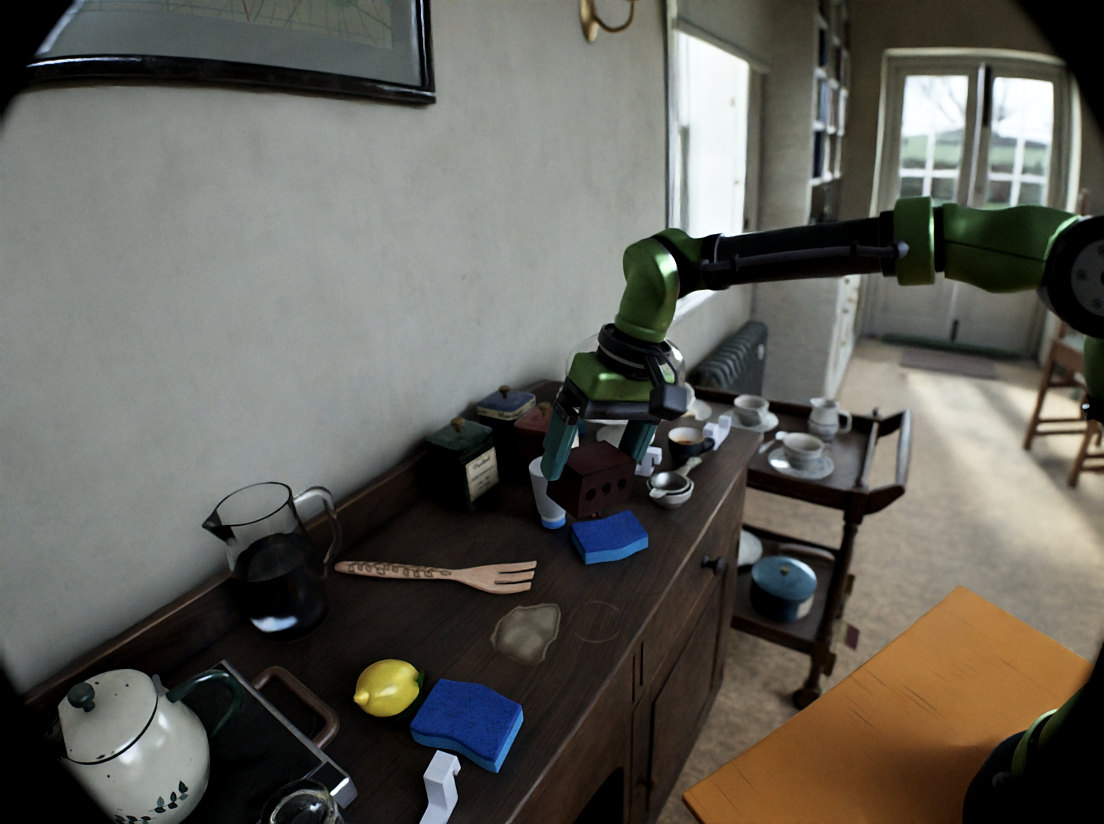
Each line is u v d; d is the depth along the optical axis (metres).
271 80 0.614
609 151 1.352
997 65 3.028
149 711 0.383
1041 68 2.850
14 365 0.465
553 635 0.644
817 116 2.474
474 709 0.527
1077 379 2.255
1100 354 0.277
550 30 1.073
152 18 0.494
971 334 3.773
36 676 0.498
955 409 2.925
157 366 0.590
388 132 0.800
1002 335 3.647
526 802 0.463
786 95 2.371
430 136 0.869
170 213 0.571
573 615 0.671
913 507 2.154
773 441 1.374
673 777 1.107
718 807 0.465
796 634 1.311
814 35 2.205
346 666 0.615
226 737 0.478
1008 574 1.729
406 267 0.878
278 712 0.512
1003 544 1.873
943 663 0.575
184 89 0.553
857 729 0.518
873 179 3.557
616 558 0.757
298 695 0.535
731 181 2.389
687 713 1.089
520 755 0.504
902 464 1.099
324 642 0.650
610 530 0.781
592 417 0.494
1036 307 3.448
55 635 0.520
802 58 2.271
